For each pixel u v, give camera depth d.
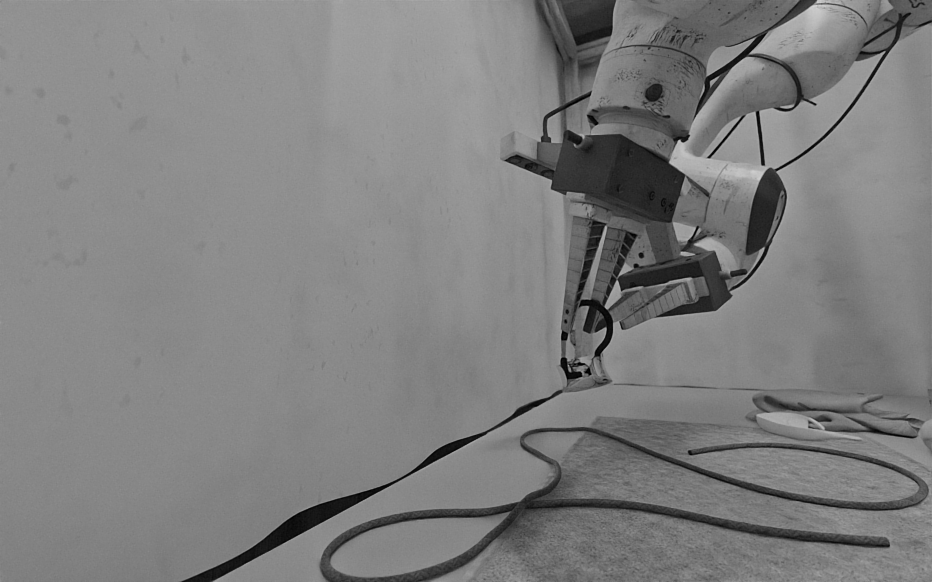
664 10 0.259
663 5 0.252
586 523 0.277
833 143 0.943
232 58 0.267
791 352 0.909
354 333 0.359
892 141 0.891
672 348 1.022
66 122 0.196
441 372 0.493
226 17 0.266
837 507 0.298
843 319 0.891
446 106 0.548
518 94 0.842
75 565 0.187
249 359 0.263
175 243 0.231
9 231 0.176
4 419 0.171
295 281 0.315
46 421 0.182
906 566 0.223
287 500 0.296
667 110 0.298
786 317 0.923
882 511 0.290
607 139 0.296
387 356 0.380
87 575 0.190
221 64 0.261
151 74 0.227
